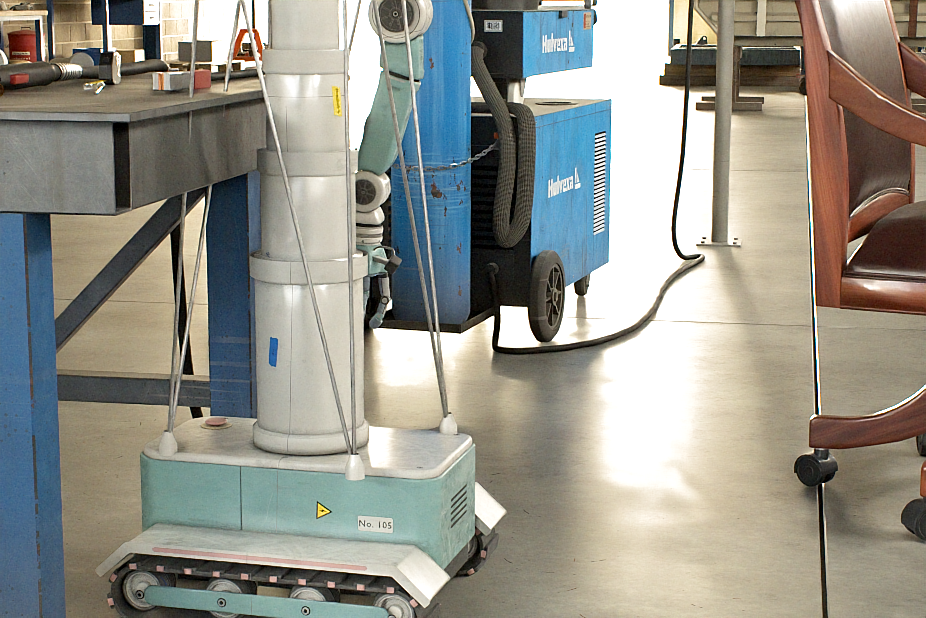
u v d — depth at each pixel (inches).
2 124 87.00
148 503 102.58
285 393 100.64
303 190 98.74
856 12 122.82
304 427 100.75
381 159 111.30
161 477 101.83
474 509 105.98
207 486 101.15
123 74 119.66
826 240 117.94
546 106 195.80
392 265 110.91
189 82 103.95
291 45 98.22
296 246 99.34
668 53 1004.31
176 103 91.21
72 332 128.43
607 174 210.25
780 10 540.88
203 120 99.16
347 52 93.65
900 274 115.98
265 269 99.69
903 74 133.92
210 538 99.52
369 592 99.94
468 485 104.30
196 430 106.67
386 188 112.47
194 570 98.43
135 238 126.13
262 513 100.52
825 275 118.35
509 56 183.17
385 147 111.11
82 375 128.67
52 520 92.26
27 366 89.03
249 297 124.55
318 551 97.22
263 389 101.72
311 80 98.10
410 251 175.14
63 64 109.77
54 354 91.74
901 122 113.73
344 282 100.16
